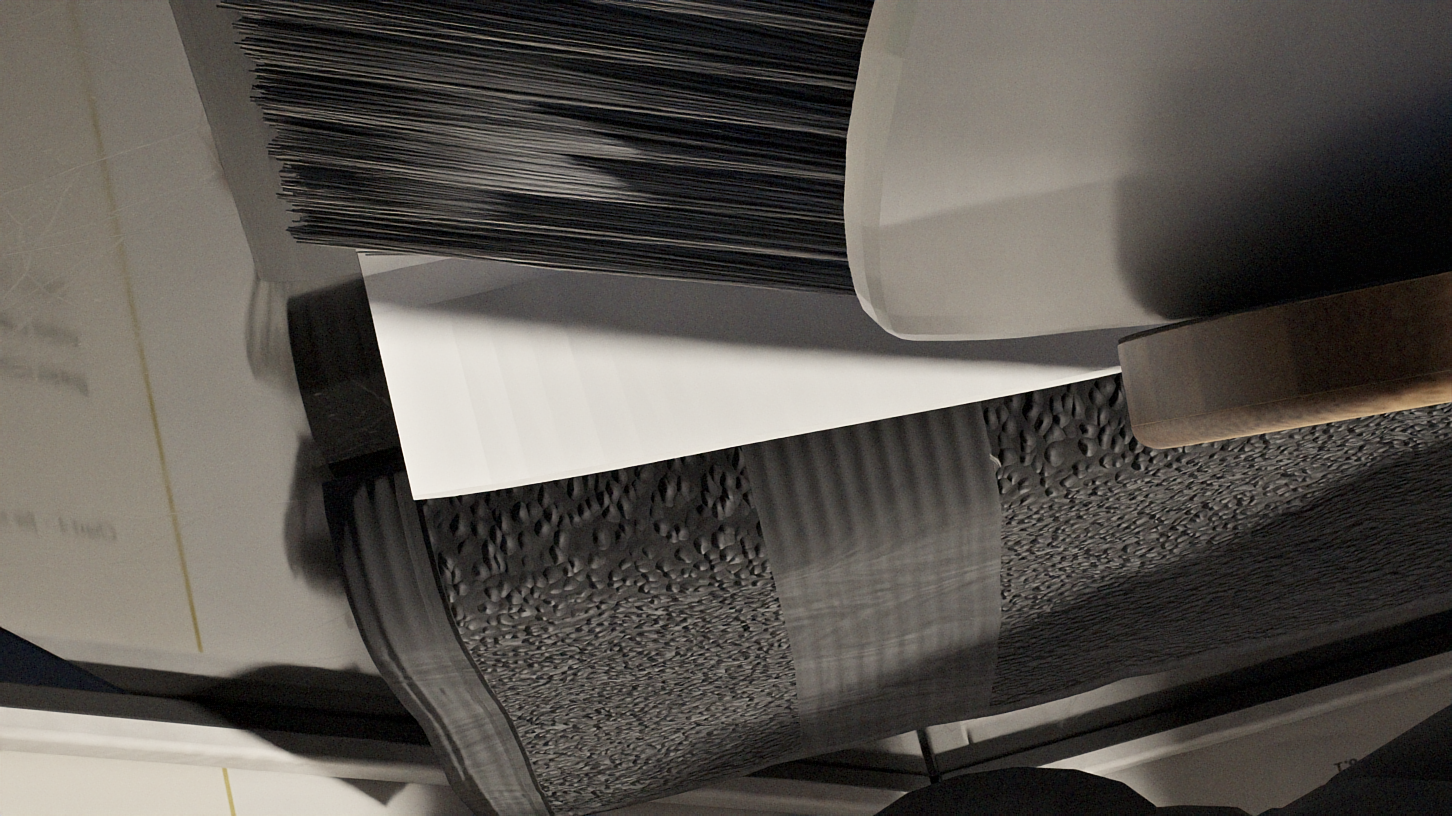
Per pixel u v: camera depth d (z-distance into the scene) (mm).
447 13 275
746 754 514
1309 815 96
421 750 544
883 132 271
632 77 285
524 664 432
